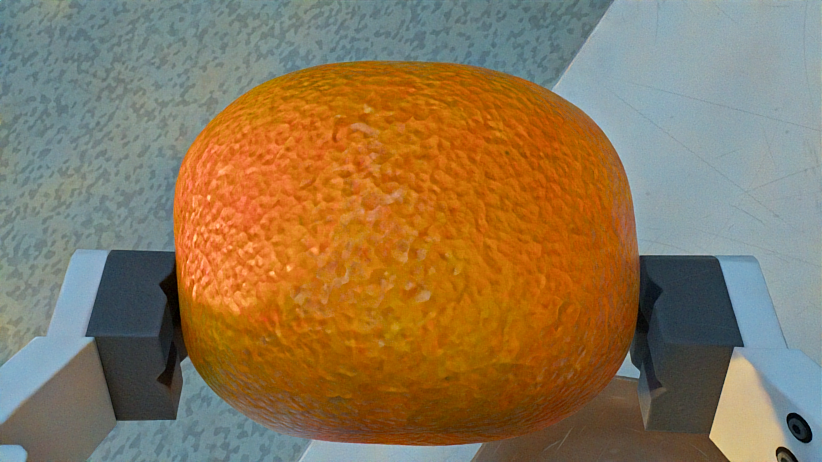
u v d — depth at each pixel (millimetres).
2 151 1299
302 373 128
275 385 132
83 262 155
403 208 125
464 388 126
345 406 130
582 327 129
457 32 1283
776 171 445
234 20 1316
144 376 150
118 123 1294
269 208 131
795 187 443
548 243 128
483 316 123
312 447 433
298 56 1295
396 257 124
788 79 455
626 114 458
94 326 146
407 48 1284
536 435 402
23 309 1243
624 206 140
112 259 155
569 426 406
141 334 145
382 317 123
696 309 143
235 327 132
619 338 135
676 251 440
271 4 1317
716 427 148
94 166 1282
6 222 1274
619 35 467
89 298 150
